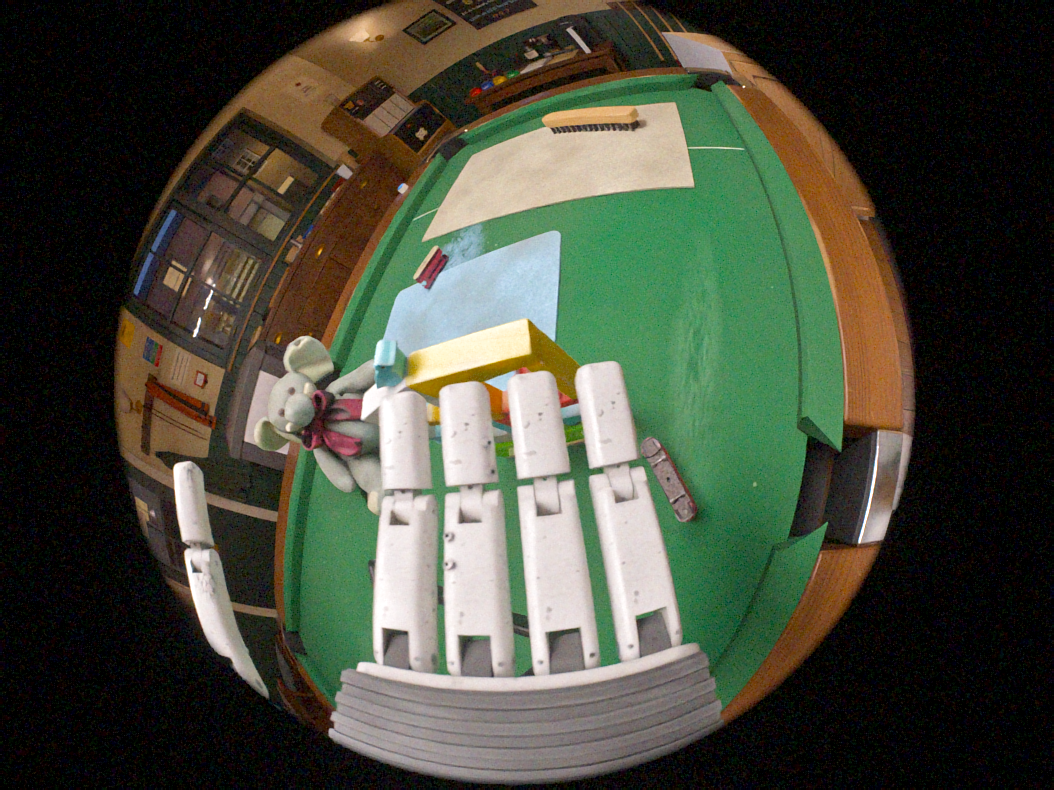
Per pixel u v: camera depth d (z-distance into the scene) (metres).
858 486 0.120
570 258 0.404
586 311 0.363
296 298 1.492
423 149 1.932
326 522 0.543
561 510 0.079
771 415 0.214
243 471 1.459
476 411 0.089
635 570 0.062
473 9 0.751
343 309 0.719
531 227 0.471
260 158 1.237
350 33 0.757
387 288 0.687
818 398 0.161
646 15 0.529
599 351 0.337
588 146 0.469
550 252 0.422
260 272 1.561
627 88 0.462
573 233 0.416
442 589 0.328
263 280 1.507
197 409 1.168
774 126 0.213
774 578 0.137
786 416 0.204
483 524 0.076
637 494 0.076
